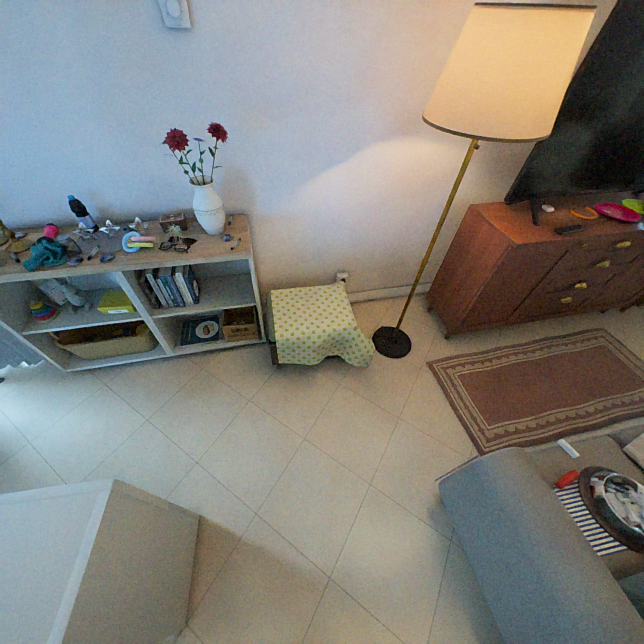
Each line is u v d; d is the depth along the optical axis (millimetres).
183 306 1534
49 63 959
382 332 1995
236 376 1746
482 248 1516
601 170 1390
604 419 1638
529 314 1911
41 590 569
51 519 643
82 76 997
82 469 1379
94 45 950
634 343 2044
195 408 1600
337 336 1572
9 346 1595
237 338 1796
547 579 738
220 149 1249
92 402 1604
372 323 2081
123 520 726
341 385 1730
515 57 738
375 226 1738
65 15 893
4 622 540
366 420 1589
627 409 1686
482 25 758
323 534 1242
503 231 1378
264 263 1765
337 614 1083
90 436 1481
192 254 1230
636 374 1855
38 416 1542
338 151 1363
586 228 1397
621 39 988
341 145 1345
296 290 1743
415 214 1737
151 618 829
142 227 1358
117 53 974
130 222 1383
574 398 1721
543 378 1810
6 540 617
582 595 687
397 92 1235
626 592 783
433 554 1211
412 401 1677
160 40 972
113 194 1292
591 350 1974
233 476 1379
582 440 1135
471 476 989
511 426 1588
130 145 1170
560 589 713
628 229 1429
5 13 869
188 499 1310
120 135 1139
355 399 1672
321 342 1555
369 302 2229
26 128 1067
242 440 1493
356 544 1223
